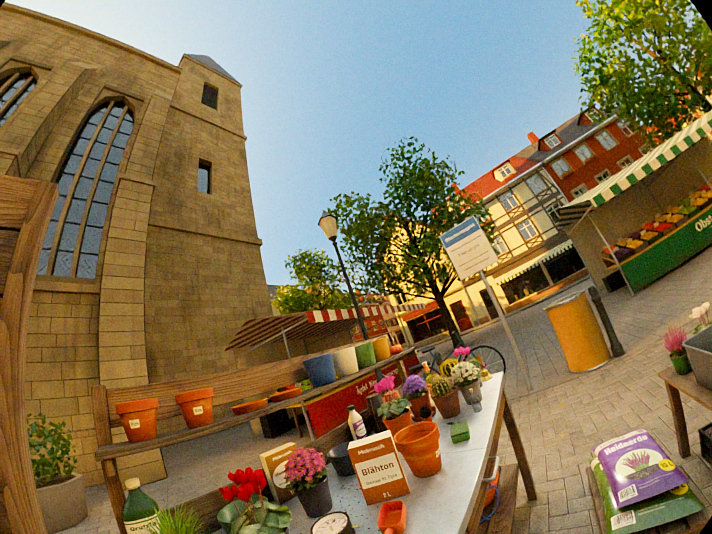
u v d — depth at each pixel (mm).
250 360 5938
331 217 4944
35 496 132
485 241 3017
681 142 2025
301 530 439
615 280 4626
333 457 789
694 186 3159
